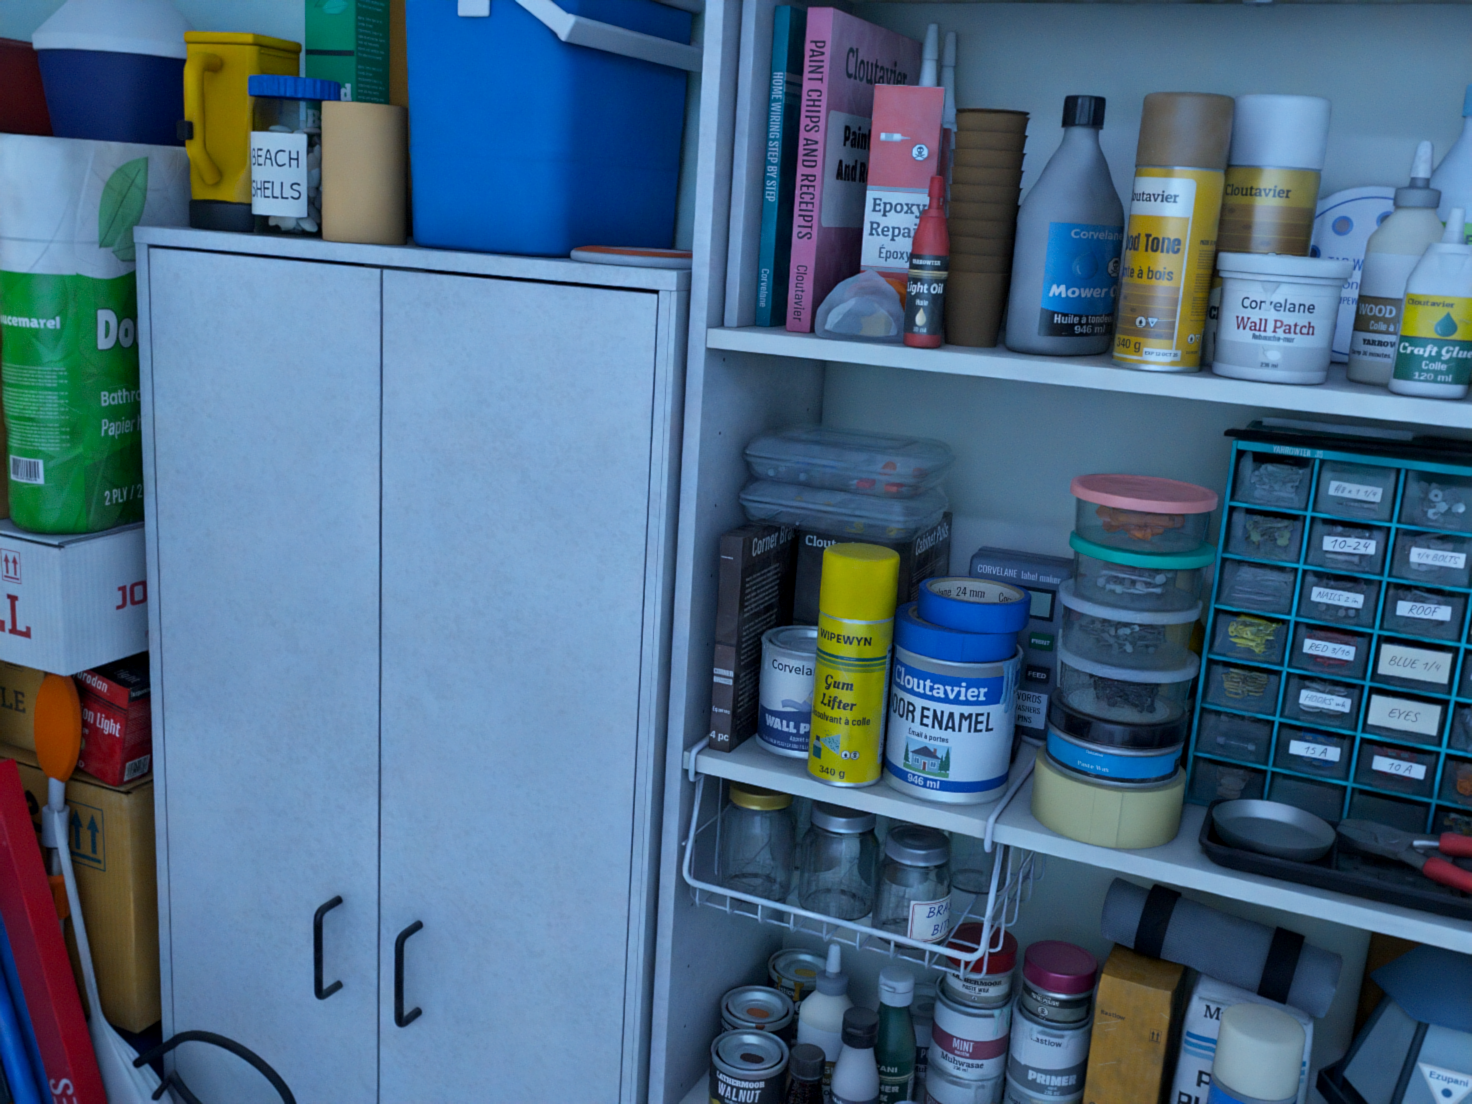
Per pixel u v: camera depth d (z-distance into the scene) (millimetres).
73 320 1414
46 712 1561
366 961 1490
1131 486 1160
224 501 1454
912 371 1440
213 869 1559
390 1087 1509
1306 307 1026
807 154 1192
